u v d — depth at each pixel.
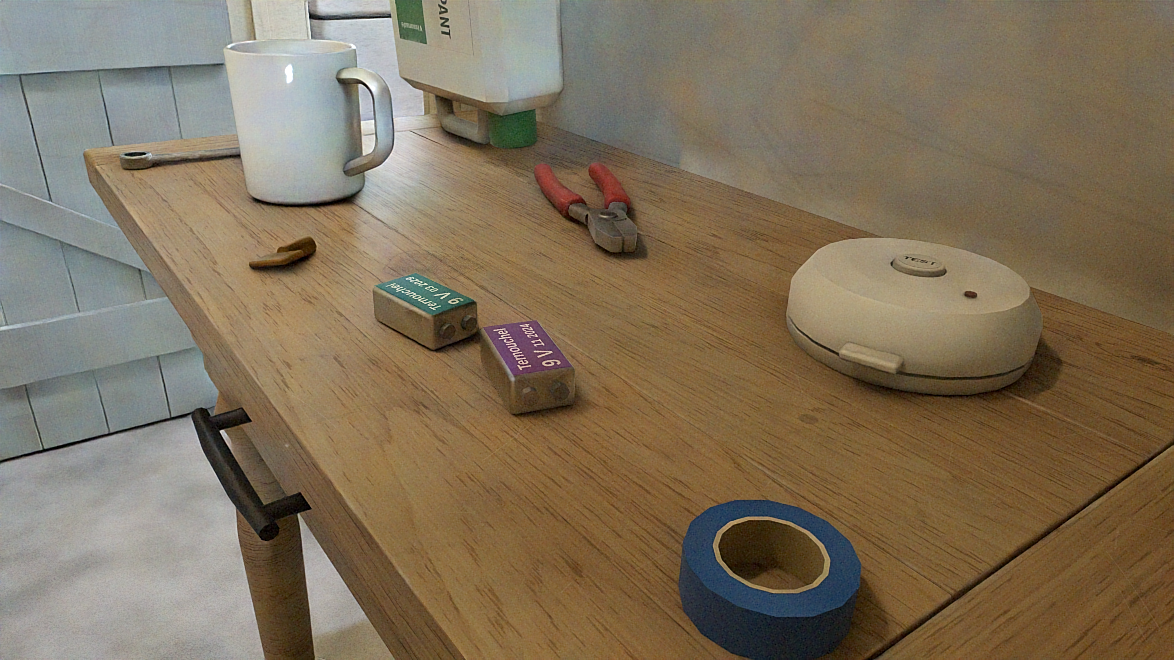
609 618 0.227
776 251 0.494
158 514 1.531
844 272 0.368
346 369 0.349
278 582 0.801
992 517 0.272
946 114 0.483
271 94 0.509
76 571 1.393
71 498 1.566
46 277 1.574
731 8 0.595
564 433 0.309
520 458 0.294
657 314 0.408
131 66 1.509
